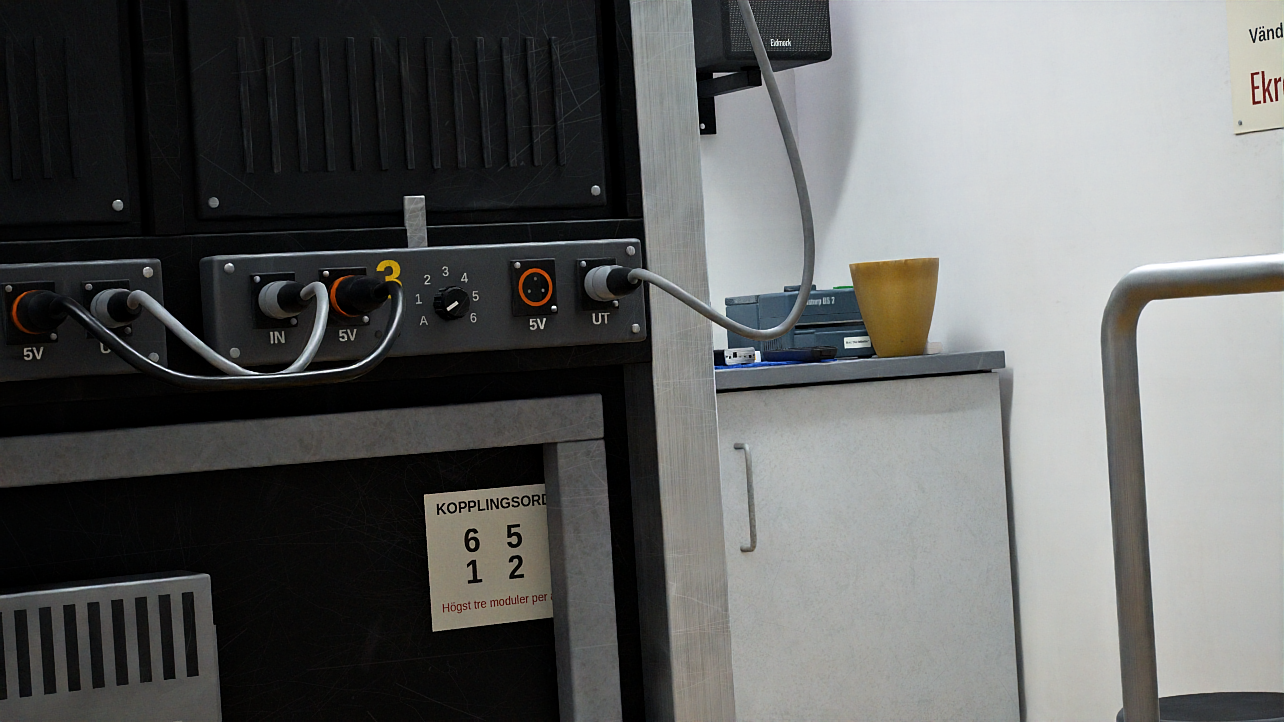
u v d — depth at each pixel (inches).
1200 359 154.38
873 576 165.28
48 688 49.75
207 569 53.15
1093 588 164.44
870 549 165.22
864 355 171.98
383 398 55.10
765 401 161.72
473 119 55.12
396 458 55.21
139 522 52.48
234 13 52.61
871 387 165.53
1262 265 99.43
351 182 53.75
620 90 56.66
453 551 55.78
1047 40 165.19
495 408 55.48
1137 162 158.29
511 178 55.52
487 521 56.18
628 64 56.77
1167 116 155.65
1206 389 154.07
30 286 49.25
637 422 57.66
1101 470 163.05
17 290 49.13
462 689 55.82
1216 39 151.52
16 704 49.46
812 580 163.08
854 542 164.65
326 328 52.24
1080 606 165.69
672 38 57.31
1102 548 163.42
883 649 165.52
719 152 188.02
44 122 50.59
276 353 51.71
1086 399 163.92
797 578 162.55
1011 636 170.36
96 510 52.06
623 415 57.86
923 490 167.27
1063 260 165.10
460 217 55.18
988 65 170.72
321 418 53.57
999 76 169.76
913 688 166.56
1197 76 153.13
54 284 49.48
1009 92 168.93
